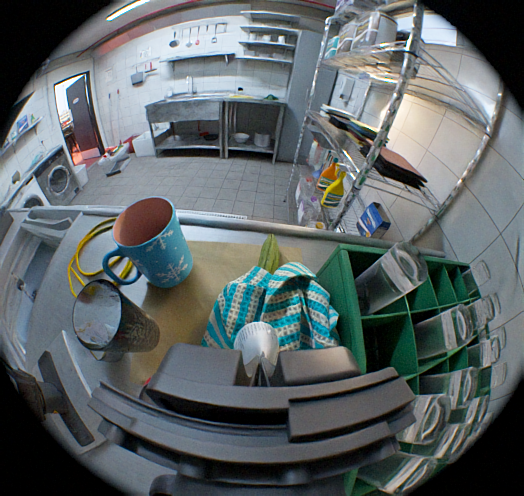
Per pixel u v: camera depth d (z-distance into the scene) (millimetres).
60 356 110
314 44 990
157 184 1771
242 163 2225
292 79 1413
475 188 269
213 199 1692
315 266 327
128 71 1217
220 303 241
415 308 243
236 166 2156
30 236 289
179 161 2143
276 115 2197
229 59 1451
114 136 2180
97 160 2201
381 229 695
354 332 162
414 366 137
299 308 209
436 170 448
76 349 144
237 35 1123
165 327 221
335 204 912
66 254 244
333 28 900
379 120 792
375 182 913
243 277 265
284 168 2273
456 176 349
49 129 692
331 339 175
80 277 227
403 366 156
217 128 2381
